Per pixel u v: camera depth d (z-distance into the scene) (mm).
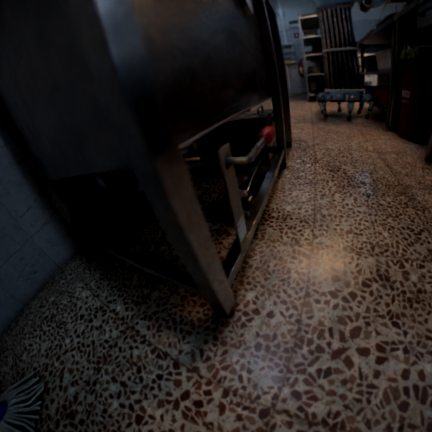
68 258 704
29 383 236
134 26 95
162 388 264
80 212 752
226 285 308
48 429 174
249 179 842
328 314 307
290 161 907
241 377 260
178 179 172
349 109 1267
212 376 272
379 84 3030
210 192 842
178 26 170
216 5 232
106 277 557
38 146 377
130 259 436
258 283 421
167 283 487
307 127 1380
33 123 302
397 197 486
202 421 206
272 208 636
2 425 128
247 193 640
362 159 753
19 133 423
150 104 128
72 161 306
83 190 605
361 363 209
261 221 598
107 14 74
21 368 288
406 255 326
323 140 1061
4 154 420
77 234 704
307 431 157
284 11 3284
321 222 517
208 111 261
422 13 314
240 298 401
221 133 942
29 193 531
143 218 813
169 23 157
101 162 250
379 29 746
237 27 319
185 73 201
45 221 602
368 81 2079
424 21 341
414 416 107
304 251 455
